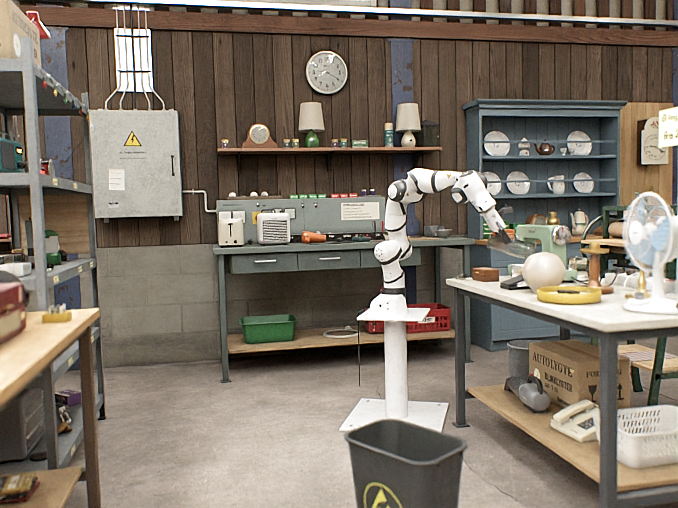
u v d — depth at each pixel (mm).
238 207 4459
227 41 4561
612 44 5201
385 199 4895
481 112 4746
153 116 4328
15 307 1771
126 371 4408
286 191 4725
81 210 3317
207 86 4552
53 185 2497
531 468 2597
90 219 3322
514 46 5038
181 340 4632
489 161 5036
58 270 2626
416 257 4282
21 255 3013
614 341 1902
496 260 4656
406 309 3210
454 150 4990
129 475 2635
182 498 2408
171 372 4346
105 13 4349
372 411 3350
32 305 4397
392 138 4744
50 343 1677
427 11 4791
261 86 4634
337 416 3321
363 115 4813
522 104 4789
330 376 4128
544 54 5100
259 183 4678
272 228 4155
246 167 4650
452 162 4993
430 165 4954
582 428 2414
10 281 1937
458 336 3086
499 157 4818
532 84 5094
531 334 4750
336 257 4162
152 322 4580
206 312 4657
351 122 4797
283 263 4089
